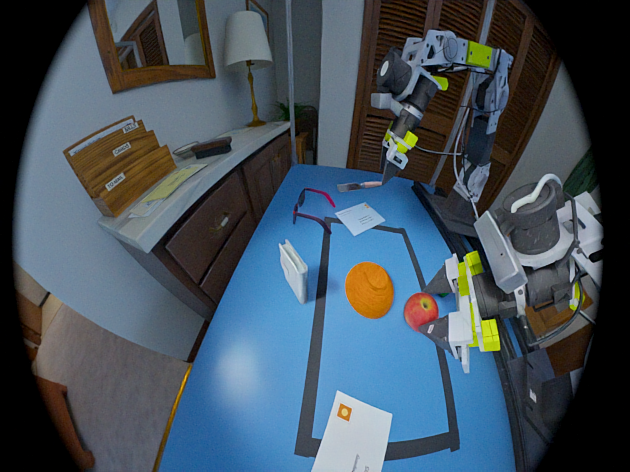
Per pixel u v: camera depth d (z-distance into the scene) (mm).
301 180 638
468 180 324
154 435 389
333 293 299
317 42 1065
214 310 465
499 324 176
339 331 250
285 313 272
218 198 416
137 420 398
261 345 233
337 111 956
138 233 189
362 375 202
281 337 243
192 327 730
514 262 69
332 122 1015
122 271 345
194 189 306
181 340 640
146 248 201
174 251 280
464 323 124
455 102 665
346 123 998
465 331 117
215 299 445
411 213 490
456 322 135
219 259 454
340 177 664
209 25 442
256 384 194
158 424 435
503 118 533
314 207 500
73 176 149
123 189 243
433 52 149
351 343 235
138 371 579
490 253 98
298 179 645
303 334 247
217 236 434
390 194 575
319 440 147
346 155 1161
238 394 181
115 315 306
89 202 212
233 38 476
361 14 521
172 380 613
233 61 538
